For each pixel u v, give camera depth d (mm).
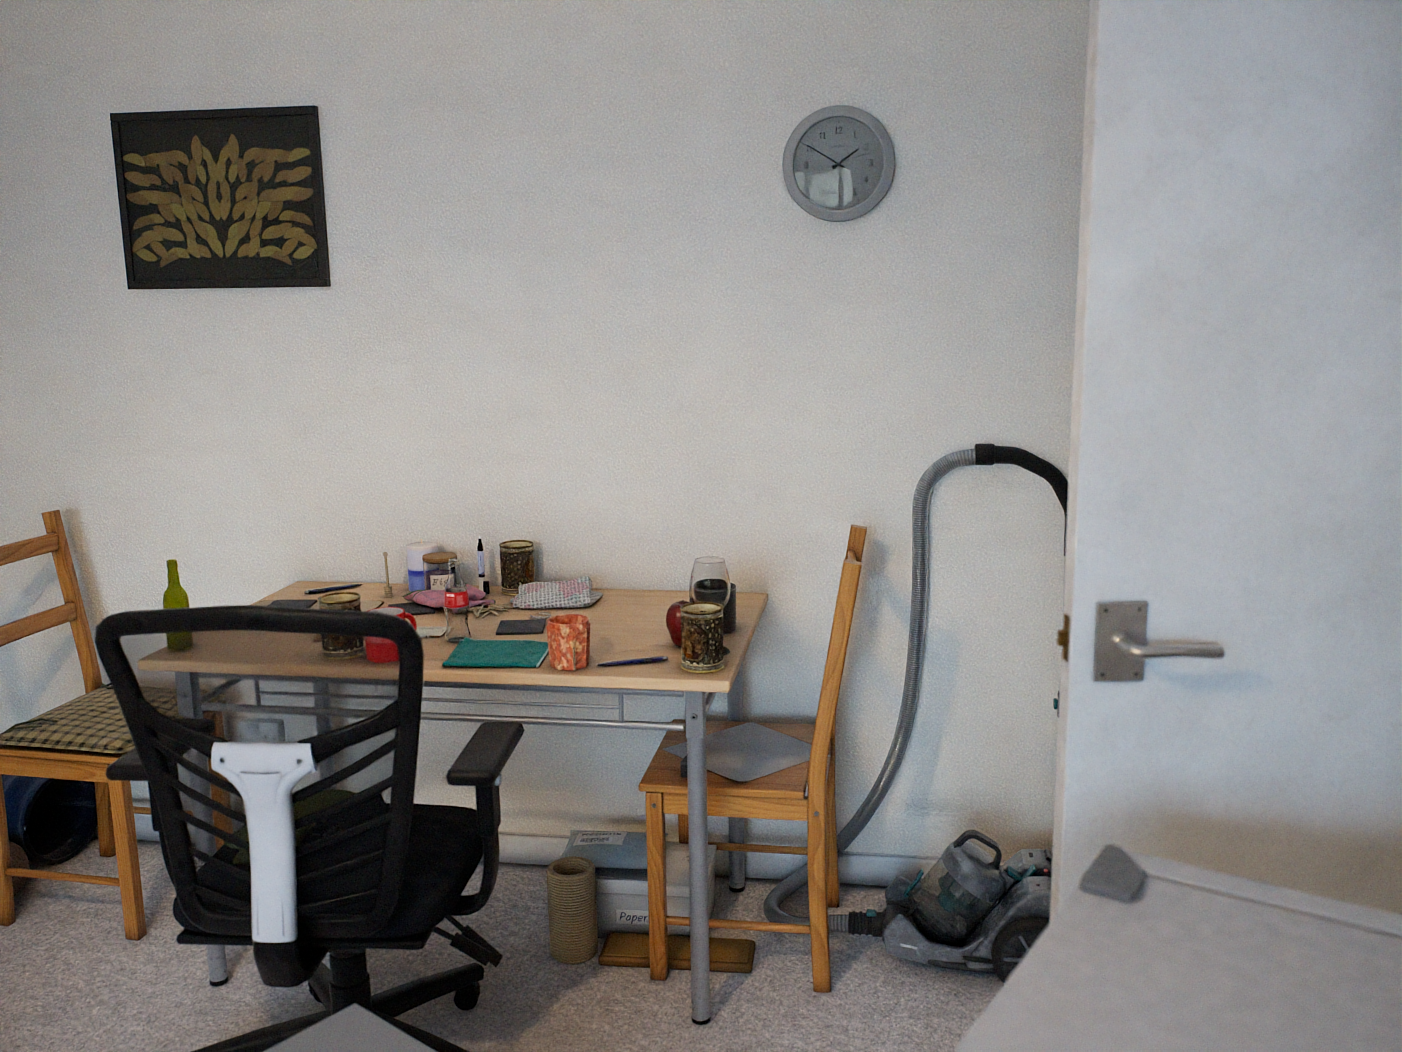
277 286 3001
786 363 2864
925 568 2870
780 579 2965
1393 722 1594
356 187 2944
